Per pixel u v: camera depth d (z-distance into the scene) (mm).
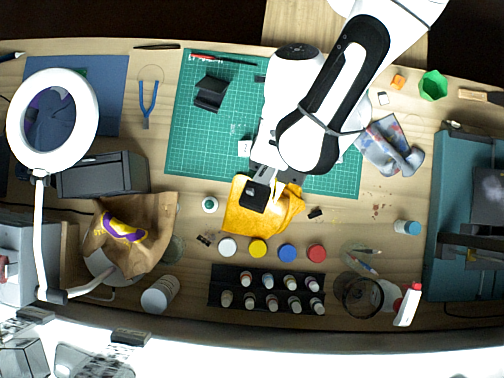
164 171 986
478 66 1778
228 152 988
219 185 988
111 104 994
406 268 978
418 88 1001
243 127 991
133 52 1004
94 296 973
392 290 873
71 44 1005
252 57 1000
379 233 982
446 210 910
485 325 969
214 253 980
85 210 984
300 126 577
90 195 844
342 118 542
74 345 711
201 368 710
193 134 990
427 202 986
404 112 997
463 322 970
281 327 971
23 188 986
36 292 617
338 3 1025
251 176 986
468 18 1792
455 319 971
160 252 870
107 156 804
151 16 1785
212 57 992
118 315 941
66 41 1006
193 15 1785
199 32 1781
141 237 869
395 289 877
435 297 900
